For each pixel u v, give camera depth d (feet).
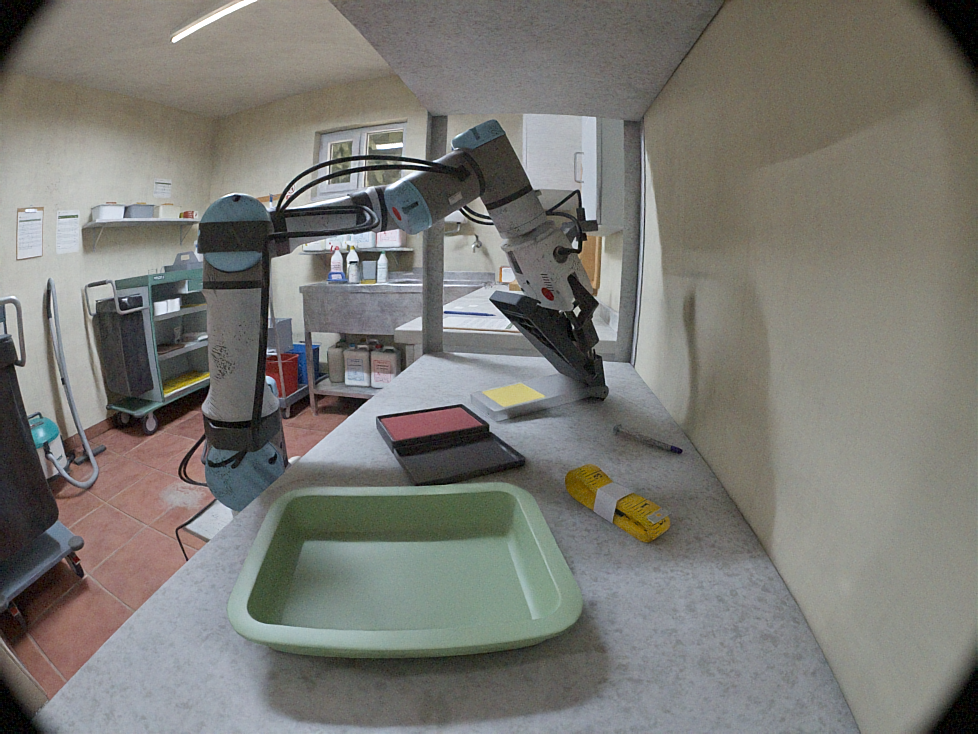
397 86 8.301
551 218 8.761
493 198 1.444
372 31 1.197
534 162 6.057
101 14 2.295
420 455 1.285
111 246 6.405
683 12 0.899
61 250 4.884
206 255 0.981
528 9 1.065
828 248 0.618
